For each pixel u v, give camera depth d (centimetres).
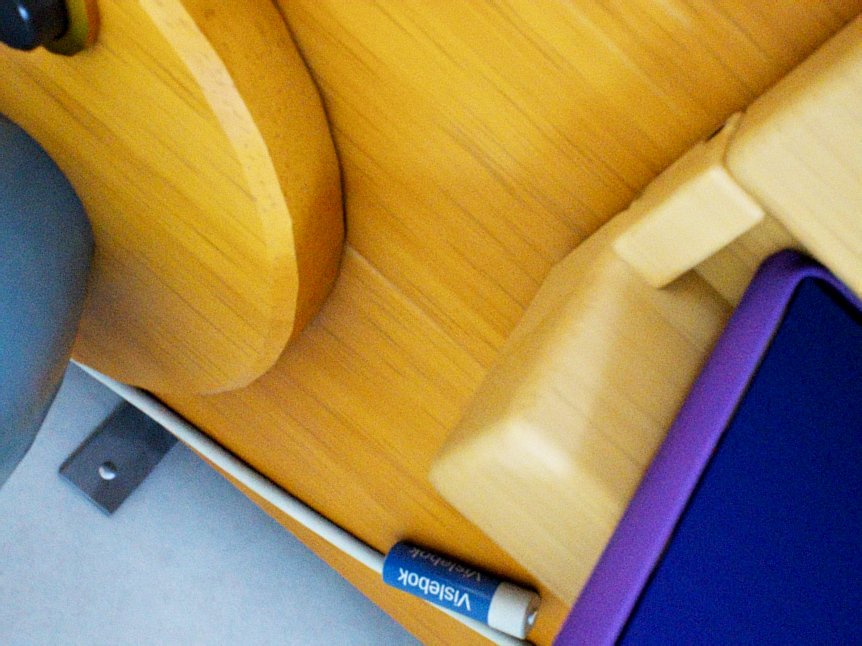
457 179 17.8
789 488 12.2
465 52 15.8
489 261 18.8
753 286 13.8
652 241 14.0
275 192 17.2
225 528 33.7
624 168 15.7
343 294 21.9
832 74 11.2
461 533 26.6
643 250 14.2
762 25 13.1
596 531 12.5
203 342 21.5
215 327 20.8
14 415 17.3
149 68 16.2
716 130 14.0
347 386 24.5
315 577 34.7
